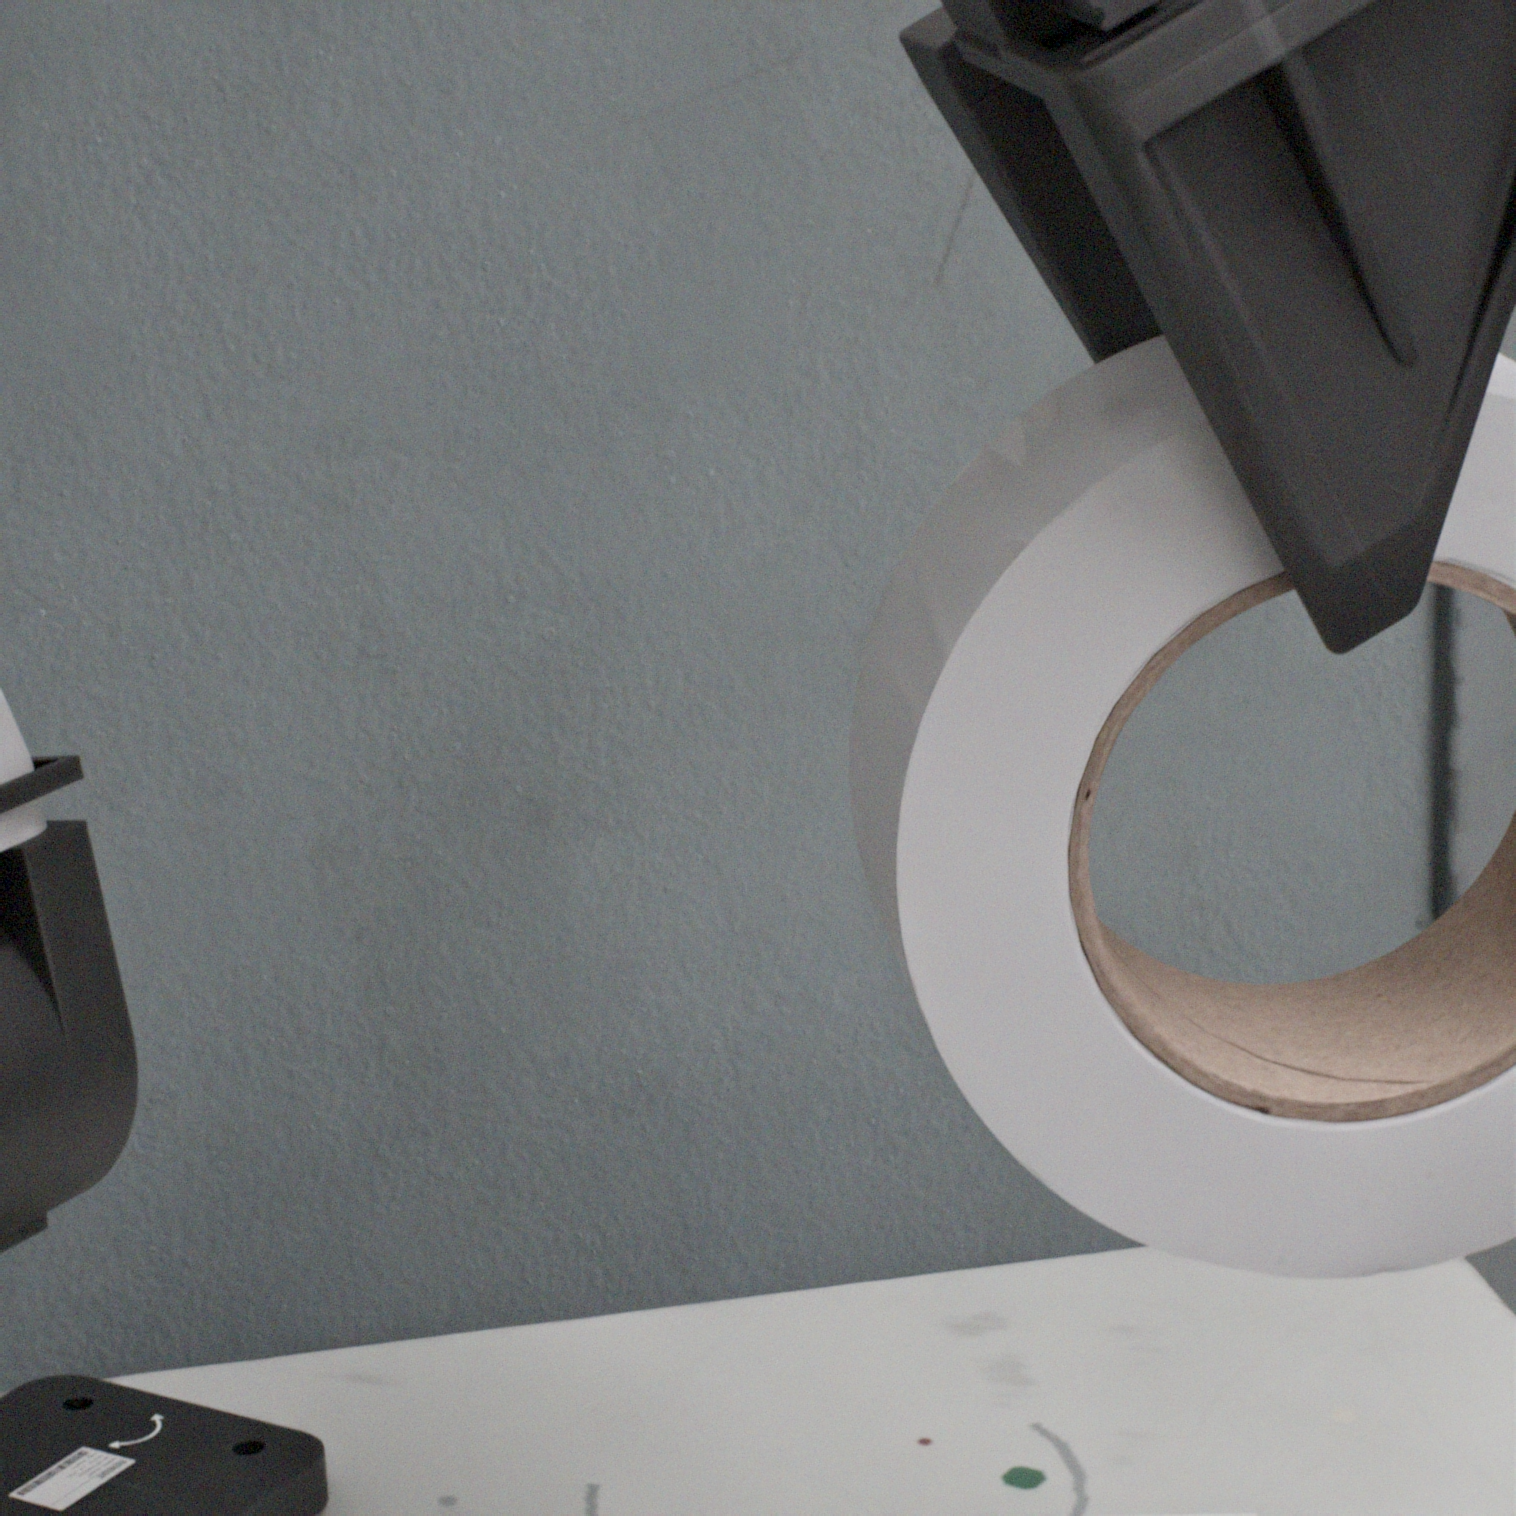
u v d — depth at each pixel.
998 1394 0.859
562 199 0.907
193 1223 0.958
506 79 0.897
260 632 0.921
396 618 0.926
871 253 0.924
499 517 0.924
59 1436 0.833
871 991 0.974
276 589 0.919
